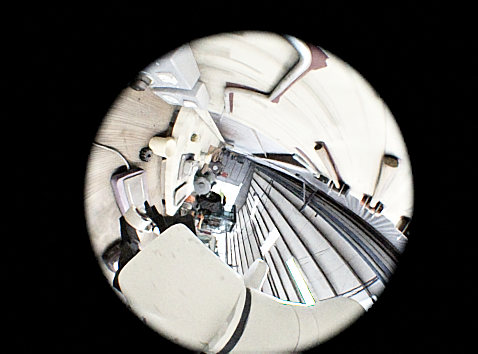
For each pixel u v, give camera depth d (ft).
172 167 1.077
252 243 28.285
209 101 0.496
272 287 13.582
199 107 0.473
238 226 42.828
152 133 0.526
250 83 0.251
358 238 1.439
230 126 2.265
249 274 0.281
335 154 0.484
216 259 0.201
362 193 0.539
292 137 0.729
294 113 0.379
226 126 2.395
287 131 0.667
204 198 16.125
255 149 4.980
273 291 12.652
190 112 0.782
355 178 0.487
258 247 25.043
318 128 0.375
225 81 0.256
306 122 0.397
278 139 0.968
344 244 5.011
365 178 0.350
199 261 0.172
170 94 0.236
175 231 0.208
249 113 0.623
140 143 0.424
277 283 12.904
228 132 3.232
